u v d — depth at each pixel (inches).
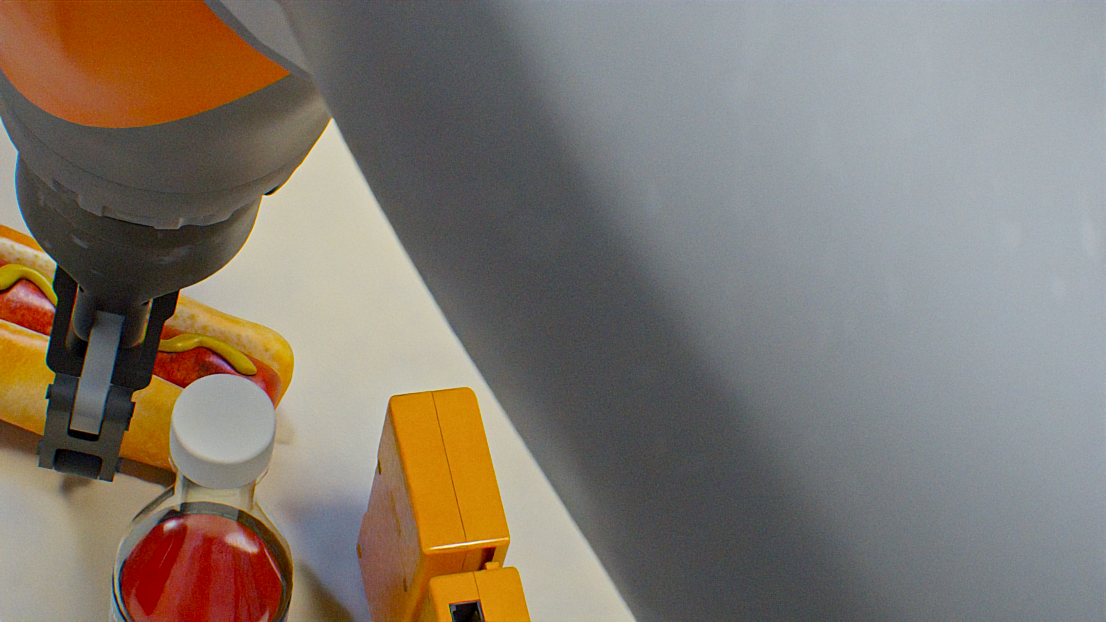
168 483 42.13
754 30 15.07
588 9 15.07
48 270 41.71
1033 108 15.64
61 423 37.77
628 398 16.08
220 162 33.51
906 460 15.69
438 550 37.68
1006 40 15.48
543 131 15.39
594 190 15.42
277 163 34.34
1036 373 15.68
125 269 36.75
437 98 15.71
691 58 15.09
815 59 15.13
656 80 15.14
